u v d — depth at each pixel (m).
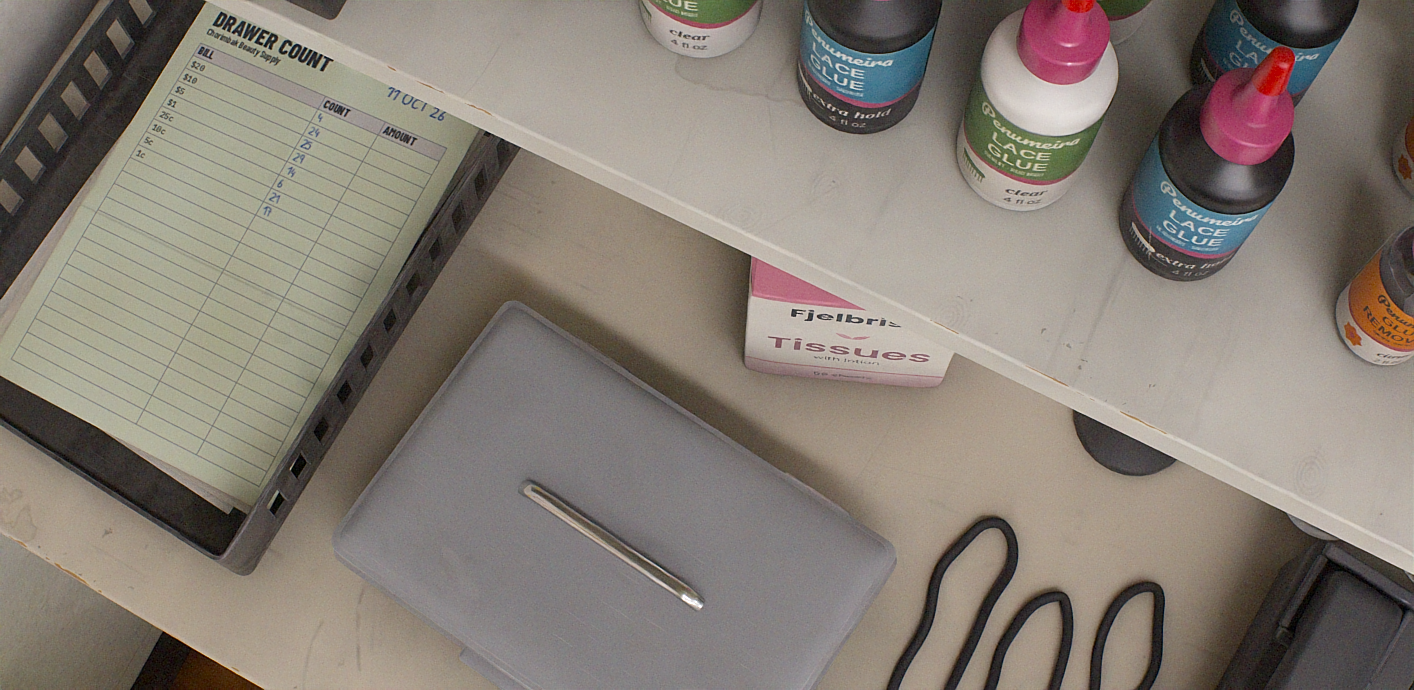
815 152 0.629
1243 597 0.979
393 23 0.646
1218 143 0.534
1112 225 0.620
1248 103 0.520
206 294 1.022
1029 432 1.011
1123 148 0.630
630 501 0.913
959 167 0.627
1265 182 0.545
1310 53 0.577
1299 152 0.630
